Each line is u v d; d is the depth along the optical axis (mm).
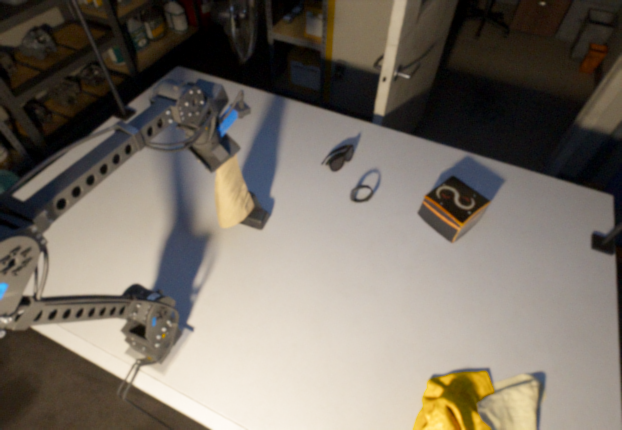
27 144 2465
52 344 1813
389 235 1165
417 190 1282
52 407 1646
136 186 1271
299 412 859
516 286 1064
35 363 1758
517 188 1296
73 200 545
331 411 861
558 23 3583
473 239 1161
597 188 2258
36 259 492
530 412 843
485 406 840
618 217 1703
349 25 2351
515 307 1025
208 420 848
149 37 3304
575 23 3592
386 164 1357
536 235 1175
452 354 944
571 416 863
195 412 858
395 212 1221
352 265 1097
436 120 2916
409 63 1644
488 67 3395
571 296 1048
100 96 2794
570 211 1237
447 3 1810
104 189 1261
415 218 1208
